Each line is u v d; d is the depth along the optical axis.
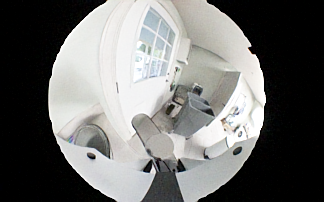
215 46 0.688
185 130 0.921
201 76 1.783
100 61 0.180
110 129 0.253
